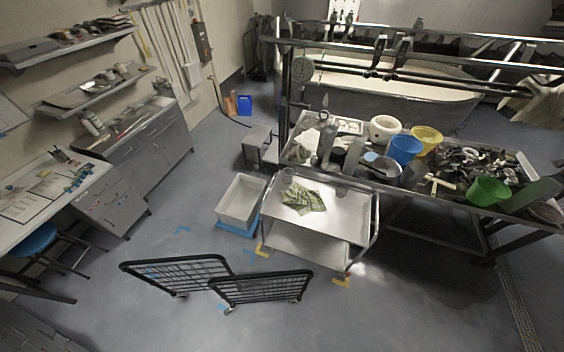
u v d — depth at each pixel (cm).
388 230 231.3
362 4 249.4
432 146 180.5
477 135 349.6
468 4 220.6
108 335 168.0
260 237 225.2
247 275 107.2
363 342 165.5
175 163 279.0
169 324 173.0
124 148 204.0
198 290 172.6
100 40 169.7
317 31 435.6
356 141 159.9
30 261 185.3
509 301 185.3
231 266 204.7
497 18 220.8
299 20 160.8
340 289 191.2
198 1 289.8
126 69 218.7
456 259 209.9
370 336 168.1
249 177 231.4
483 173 179.1
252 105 413.9
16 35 147.6
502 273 201.4
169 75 282.3
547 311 180.0
